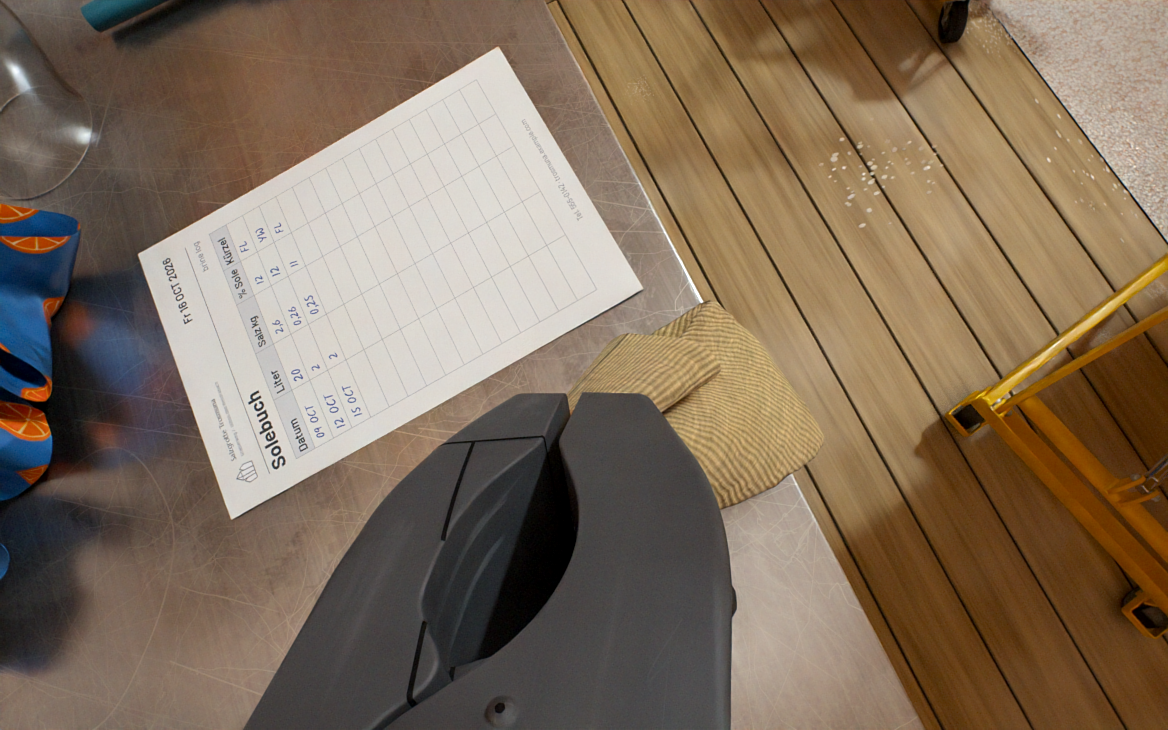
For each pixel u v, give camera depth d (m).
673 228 1.246
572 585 0.097
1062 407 1.075
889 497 1.086
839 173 1.220
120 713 0.278
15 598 0.297
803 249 1.199
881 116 1.231
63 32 0.367
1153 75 1.170
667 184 1.266
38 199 0.344
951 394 1.107
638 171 1.282
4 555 0.286
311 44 0.339
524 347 0.285
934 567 1.053
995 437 1.082
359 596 0.100
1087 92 1.182
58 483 0.306
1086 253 1.127
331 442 0.289
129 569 0.291
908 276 1.160
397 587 0.100
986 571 1.041
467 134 0.312
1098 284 1.108
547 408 0.147
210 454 0.295
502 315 0.290
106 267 0.328
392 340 0.296
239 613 0.279
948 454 1.087
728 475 0.207
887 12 1.275
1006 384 0.958
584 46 1.361
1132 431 1.052
